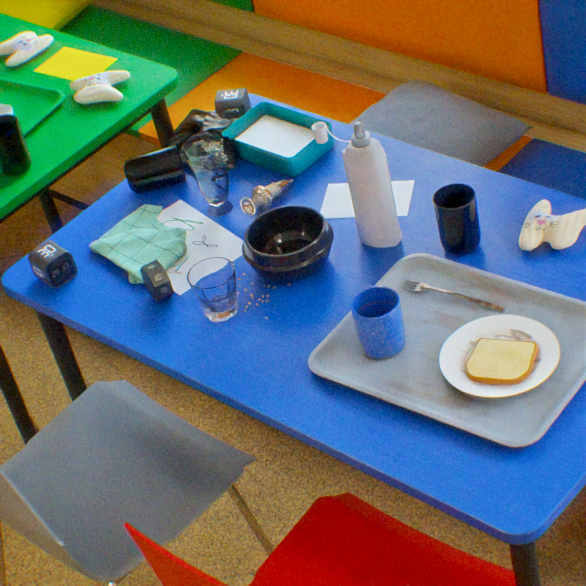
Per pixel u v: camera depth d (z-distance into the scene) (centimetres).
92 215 291.7
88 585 318.5
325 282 262.4
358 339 244.0
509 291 250.3
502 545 305.5
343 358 245.9
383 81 372.8
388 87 370.3
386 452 228.3
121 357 373.9
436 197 258.2
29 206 433.3
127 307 267.6
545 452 222.1
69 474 281.5
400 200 276.1
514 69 336.4
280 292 262.6
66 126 318.9
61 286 276.1
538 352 236.8
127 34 405.1
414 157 286.0
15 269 282.9
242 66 380.7
